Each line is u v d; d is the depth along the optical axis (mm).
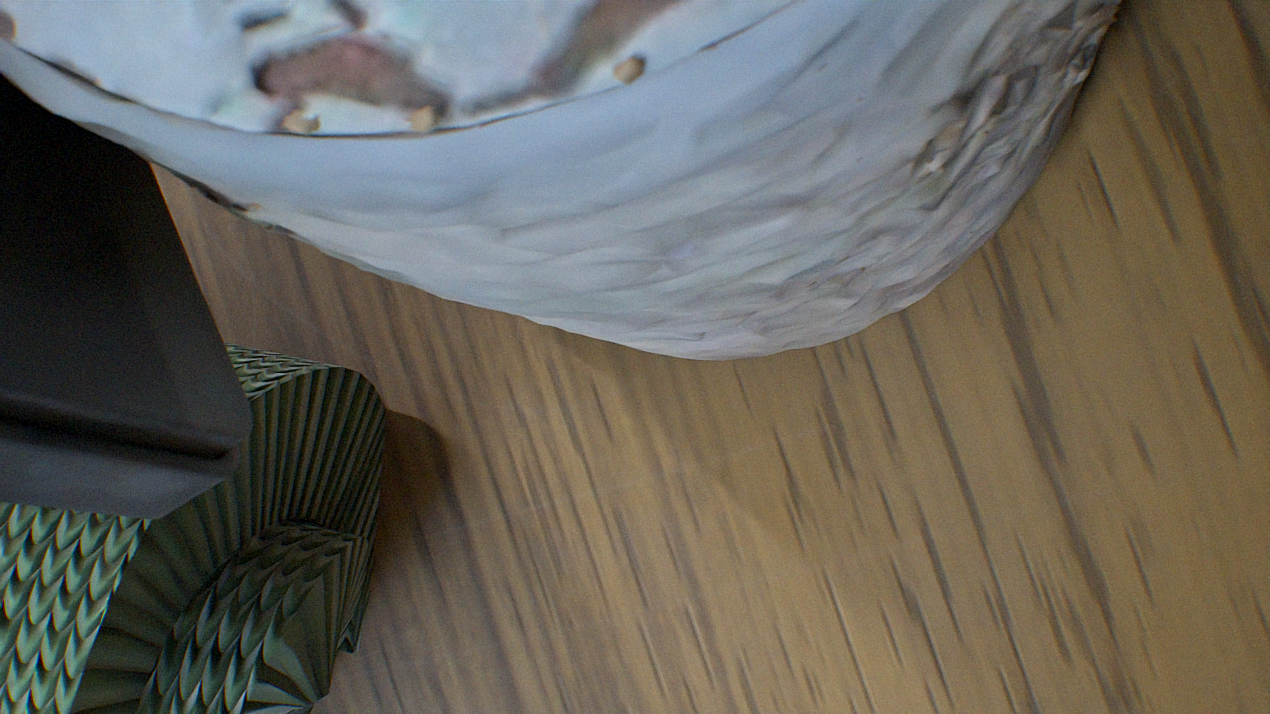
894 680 145
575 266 81
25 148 80
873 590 146
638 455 151
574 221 73
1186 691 140
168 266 89
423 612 154
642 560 150
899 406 146
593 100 59
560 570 152
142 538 120
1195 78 143
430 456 155
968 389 145
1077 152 144
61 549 119
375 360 156
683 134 61
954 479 145
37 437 72
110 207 86
